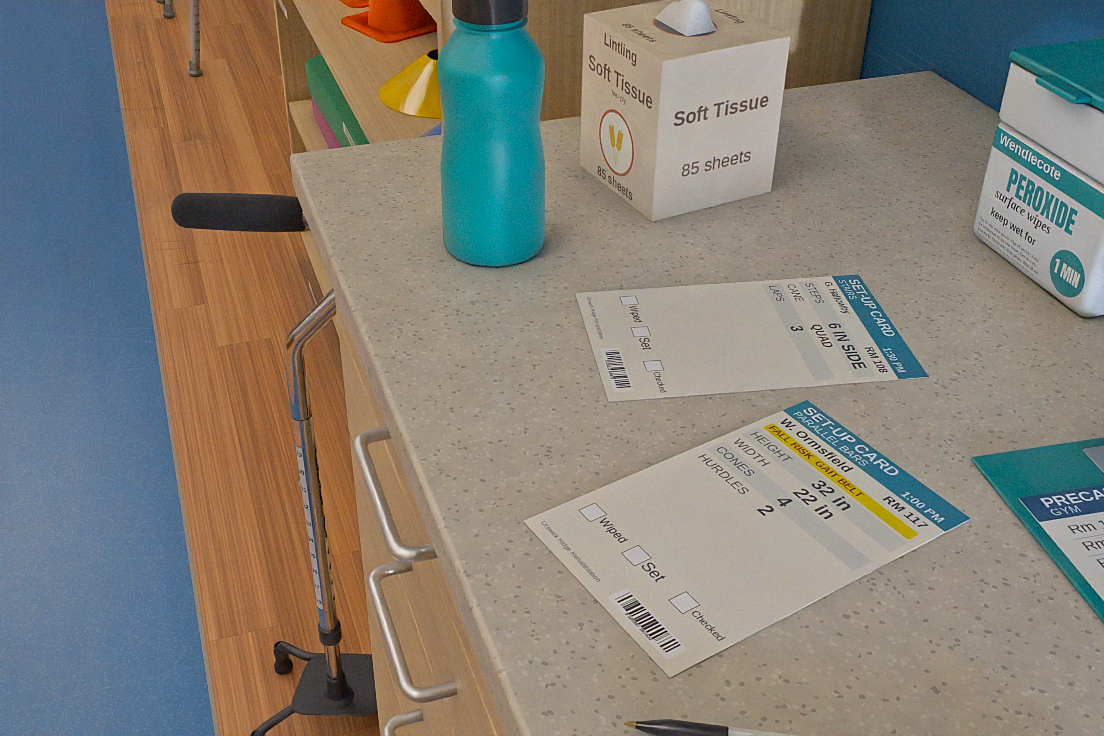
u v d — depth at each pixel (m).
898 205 0.956
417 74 1.694
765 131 0.937
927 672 0.568
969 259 0.887
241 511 2.002
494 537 0.641
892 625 0.592
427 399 0.740
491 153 0.821
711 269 0.872
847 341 0.796
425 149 1.033
